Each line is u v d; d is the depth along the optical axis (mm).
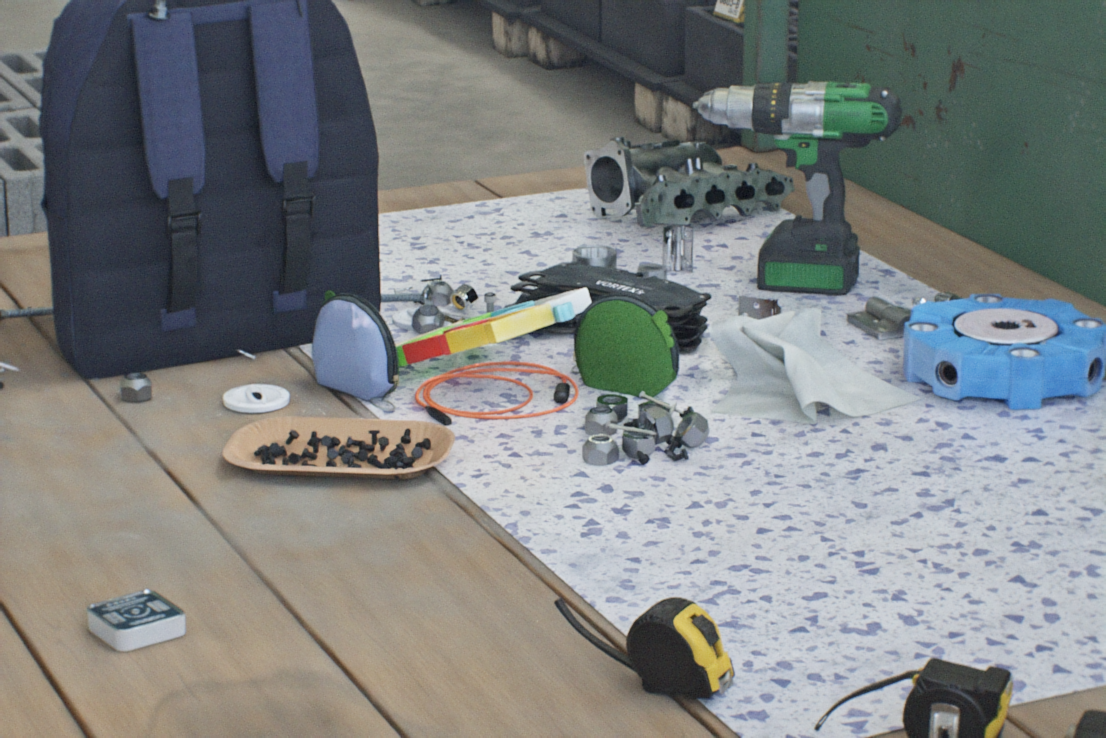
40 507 2547
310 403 2798
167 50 2766
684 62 7100
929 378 2810
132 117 2790
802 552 2447
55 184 2814
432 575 2406
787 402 2790
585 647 2273
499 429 2725
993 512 2531
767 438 2702
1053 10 3102
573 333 2990
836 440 2698
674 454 2653
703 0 7068
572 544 2463
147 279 2847
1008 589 2374
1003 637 2286
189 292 2843
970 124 3286
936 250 3273
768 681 2210
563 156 6894
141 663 2245
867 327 2987
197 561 2434
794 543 2465
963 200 3323
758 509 2537
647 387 2795
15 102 4561
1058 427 2730
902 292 3120
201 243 2862
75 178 2786
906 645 2272
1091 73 3054
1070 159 3112
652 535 2482
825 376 2790
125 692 2197
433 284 3090
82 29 2783
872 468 2630
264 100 2822
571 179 3552
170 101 2776
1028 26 3150
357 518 2522
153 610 2296
